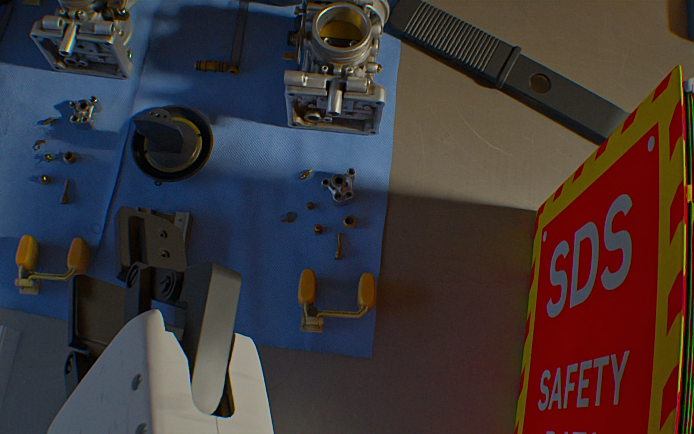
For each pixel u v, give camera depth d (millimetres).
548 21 627
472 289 551
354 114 569
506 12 627
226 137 580
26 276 518
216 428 196
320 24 517
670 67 620
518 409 517
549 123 596
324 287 546
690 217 311
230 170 570
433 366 533
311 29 540
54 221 553
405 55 609
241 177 569
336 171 574
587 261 421
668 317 296
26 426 505
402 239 561
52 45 565
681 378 289
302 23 515
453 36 600
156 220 279
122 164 570
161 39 605
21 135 573
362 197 568
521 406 510
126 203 560
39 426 506
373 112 561
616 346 351
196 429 191
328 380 527
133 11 612
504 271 556
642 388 309
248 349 233
